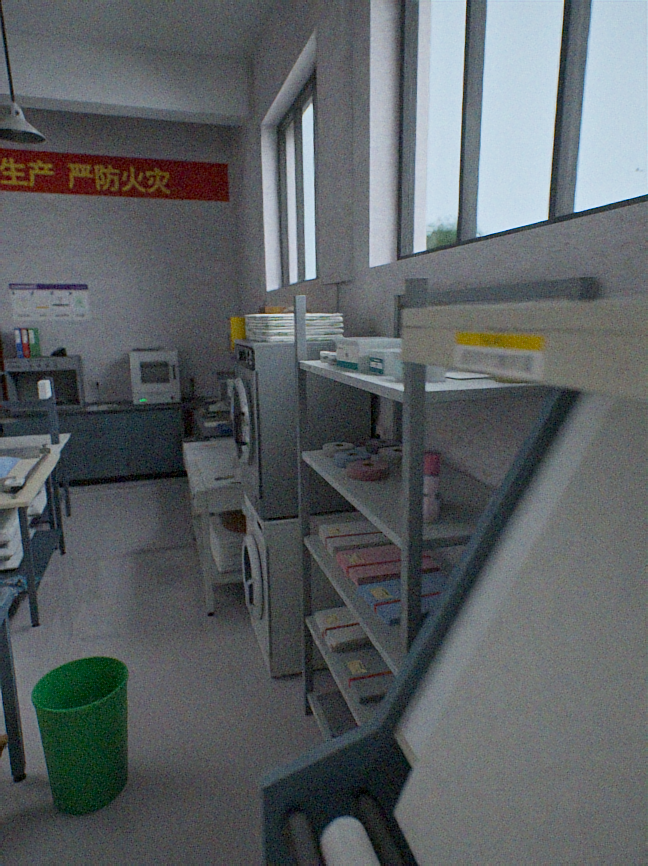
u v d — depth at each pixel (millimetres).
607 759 803
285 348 2672
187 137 6675
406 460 1396
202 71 5207
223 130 6766
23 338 6233
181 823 2173
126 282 6786
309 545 2452
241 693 2892
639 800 748
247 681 2985
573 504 1048
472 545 1181
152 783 2357
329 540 2364
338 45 2930
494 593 1123
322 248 3434
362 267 2991
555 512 1076
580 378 609
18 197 6332
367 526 2514
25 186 6328
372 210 2844
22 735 2393
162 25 4675
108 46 4977
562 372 635
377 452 2382
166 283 6908
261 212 5402
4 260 6407
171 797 2288
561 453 1133
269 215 5309
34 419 6176
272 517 2815
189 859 2033
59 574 4273
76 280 6638
